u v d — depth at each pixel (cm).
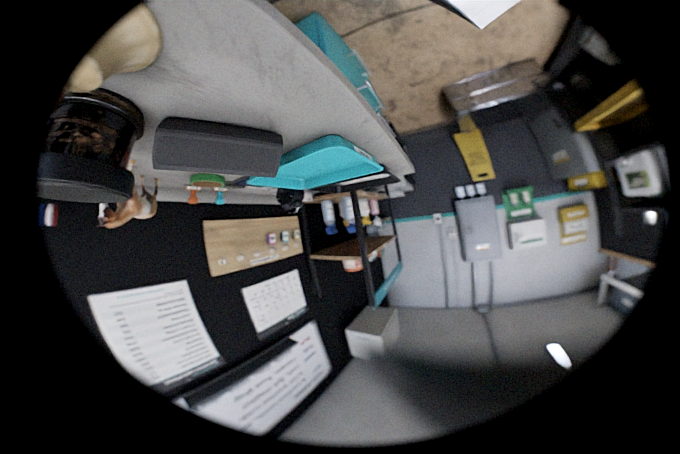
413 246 163.4
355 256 72.5
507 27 38.2
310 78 12.9
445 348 77.1
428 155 165.5
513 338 62.0
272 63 10.2
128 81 5.7
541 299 89.6
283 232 72.5
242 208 61.4
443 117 148.7
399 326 120.5
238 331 39.5
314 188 52.7
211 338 30.6
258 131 18.7
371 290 65.9
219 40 6.4
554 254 94.4
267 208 72.4
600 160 51.7
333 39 39.3
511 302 104.9
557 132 79.3
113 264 18.6
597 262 66.4
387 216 180.4
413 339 97.2
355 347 77.1
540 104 71.3
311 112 18.7
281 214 78.7
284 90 14.0
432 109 133.8
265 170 19.2
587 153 59.1
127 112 7.4
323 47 30.5
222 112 14.9
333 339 76.7
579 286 71.1
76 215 13.2
